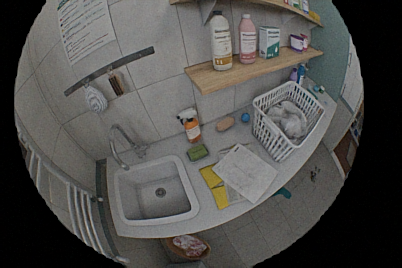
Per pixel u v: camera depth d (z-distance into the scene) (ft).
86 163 1.961
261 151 1.975
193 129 2.183
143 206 2.002
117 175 1.989
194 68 1.807
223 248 1.809
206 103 2.444
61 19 0.680
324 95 2.402
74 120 1.662
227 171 1.822
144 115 2.147
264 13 1.661
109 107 1.827
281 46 2.229
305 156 1.521
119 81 1.516
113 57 1.446
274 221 2.091
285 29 1.977
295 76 2.397
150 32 1.444
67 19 0.759
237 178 1.692
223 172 1.826
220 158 2.025
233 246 1.779
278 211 2.388
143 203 2.064
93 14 0.965
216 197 1.534
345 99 1.809
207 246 1.922
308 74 3.221
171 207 1.984
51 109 1.299
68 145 1.586
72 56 1.134
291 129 1.670
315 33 2.046
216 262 1.169
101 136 2.076
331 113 1.837
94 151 2.223
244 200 1.400
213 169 1.871
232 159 1.949
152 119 2.249
